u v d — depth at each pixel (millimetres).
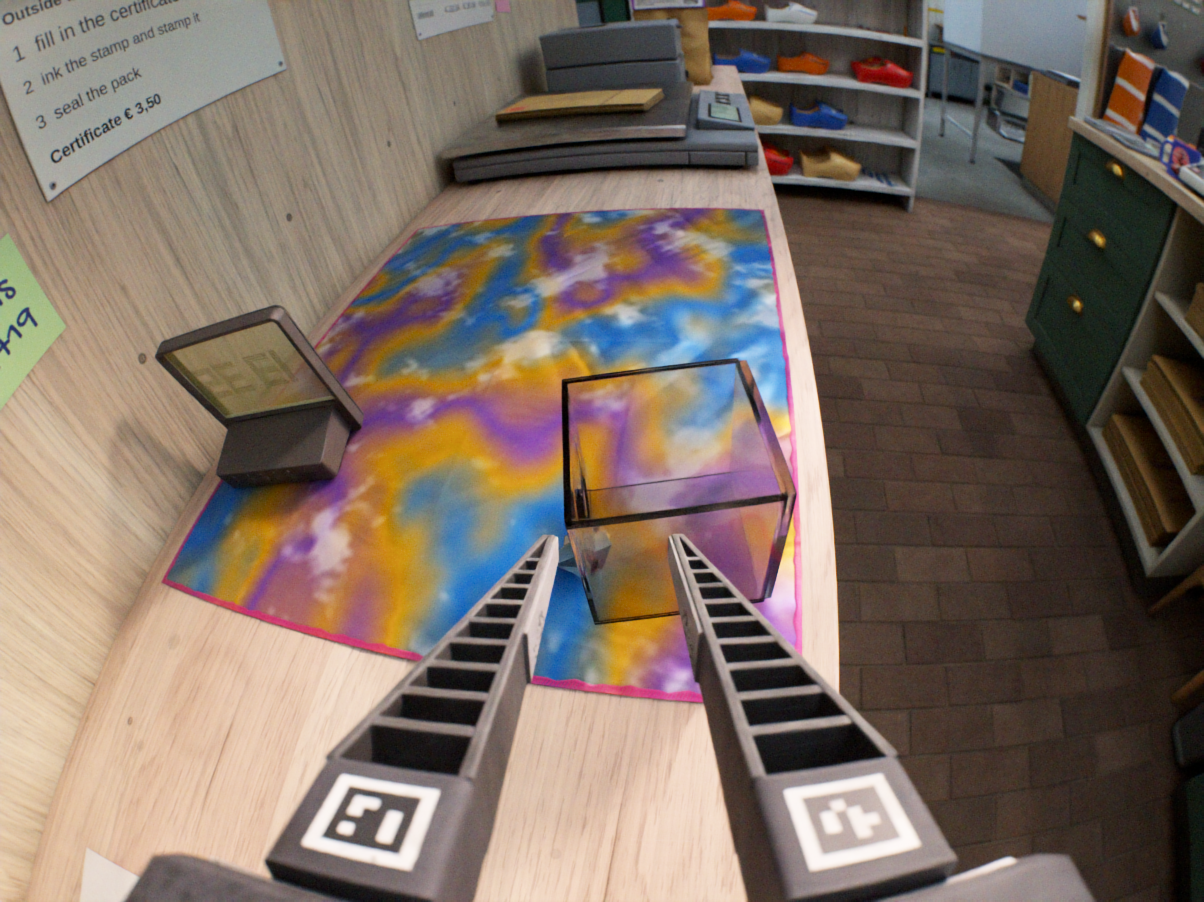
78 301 228
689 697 216
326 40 397
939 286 1948
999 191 2702
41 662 199
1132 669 825
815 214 2465
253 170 361
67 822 169
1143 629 876
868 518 1288
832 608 232
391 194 572
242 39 296
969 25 2432
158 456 311
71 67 163
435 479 318
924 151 3236
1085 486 1203
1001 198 2618
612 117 623
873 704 980
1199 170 572
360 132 491
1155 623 871
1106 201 959
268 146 370
